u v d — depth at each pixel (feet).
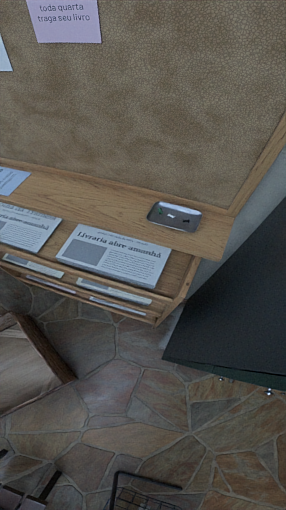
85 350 4.472
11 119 1.622
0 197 1.973
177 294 2.149
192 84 1.050
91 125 1.493
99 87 1.207
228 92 1.033
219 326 1.787
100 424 3.780
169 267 2.588
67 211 1.907
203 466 3.405
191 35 0.831
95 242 2.531
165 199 1.985
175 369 4.340
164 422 3.827
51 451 3.480
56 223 2.782
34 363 4.259
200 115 1.204
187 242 1.792
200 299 3.244
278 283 1.154
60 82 1.232
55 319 4.757
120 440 3.641
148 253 2.483
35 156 1.974
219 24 0.758
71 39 0.965
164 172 1.715
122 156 1.689
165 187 1.865
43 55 1.084
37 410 3.852
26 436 3.591
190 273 2.140
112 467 3.381
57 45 1.014
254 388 4.143
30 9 0.849
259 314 1.200
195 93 1.092
